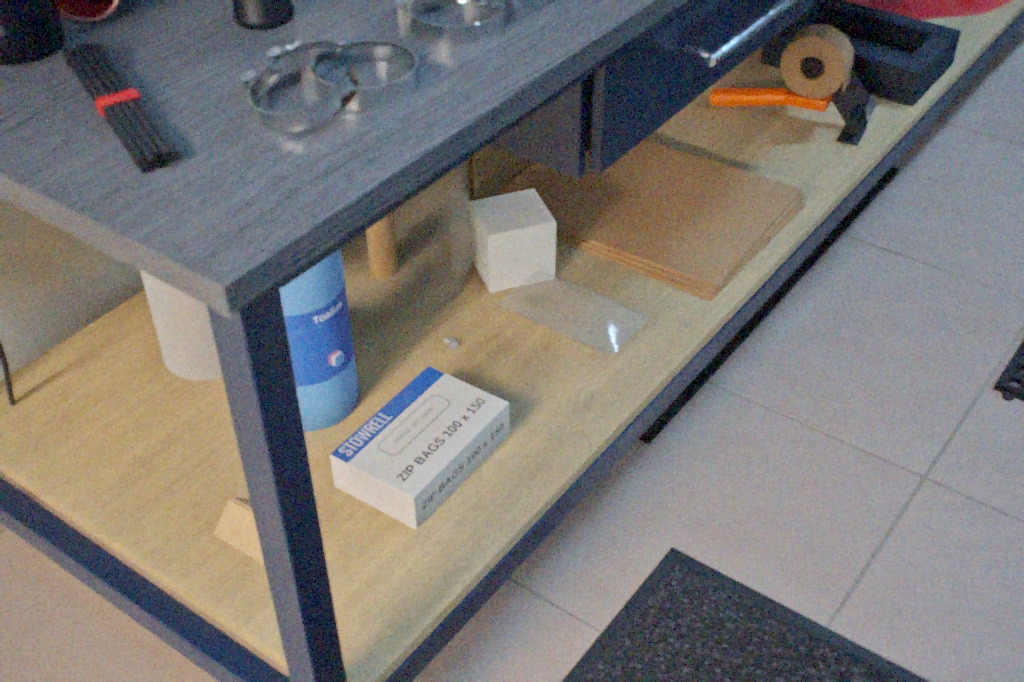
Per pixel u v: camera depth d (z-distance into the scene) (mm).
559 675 1477
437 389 1499
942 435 1787
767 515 1671
